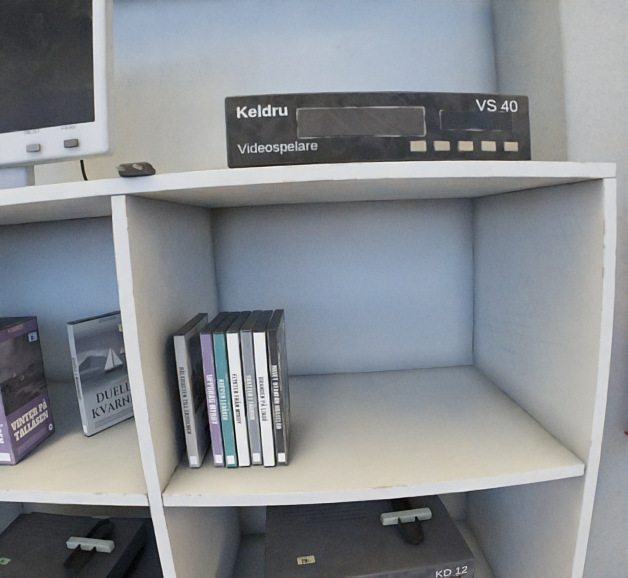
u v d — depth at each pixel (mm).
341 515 768
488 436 626
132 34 862
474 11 872
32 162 595
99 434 680
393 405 766
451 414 713
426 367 958
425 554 651
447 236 921
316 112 510
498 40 848
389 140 520
